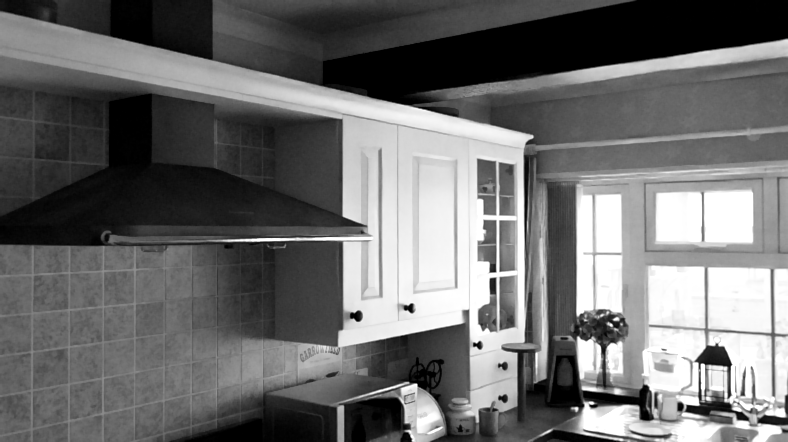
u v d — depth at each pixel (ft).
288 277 8.283
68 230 5.028
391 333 8.575
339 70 8.923
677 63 6.874
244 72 6.580
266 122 8.048
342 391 8.205
